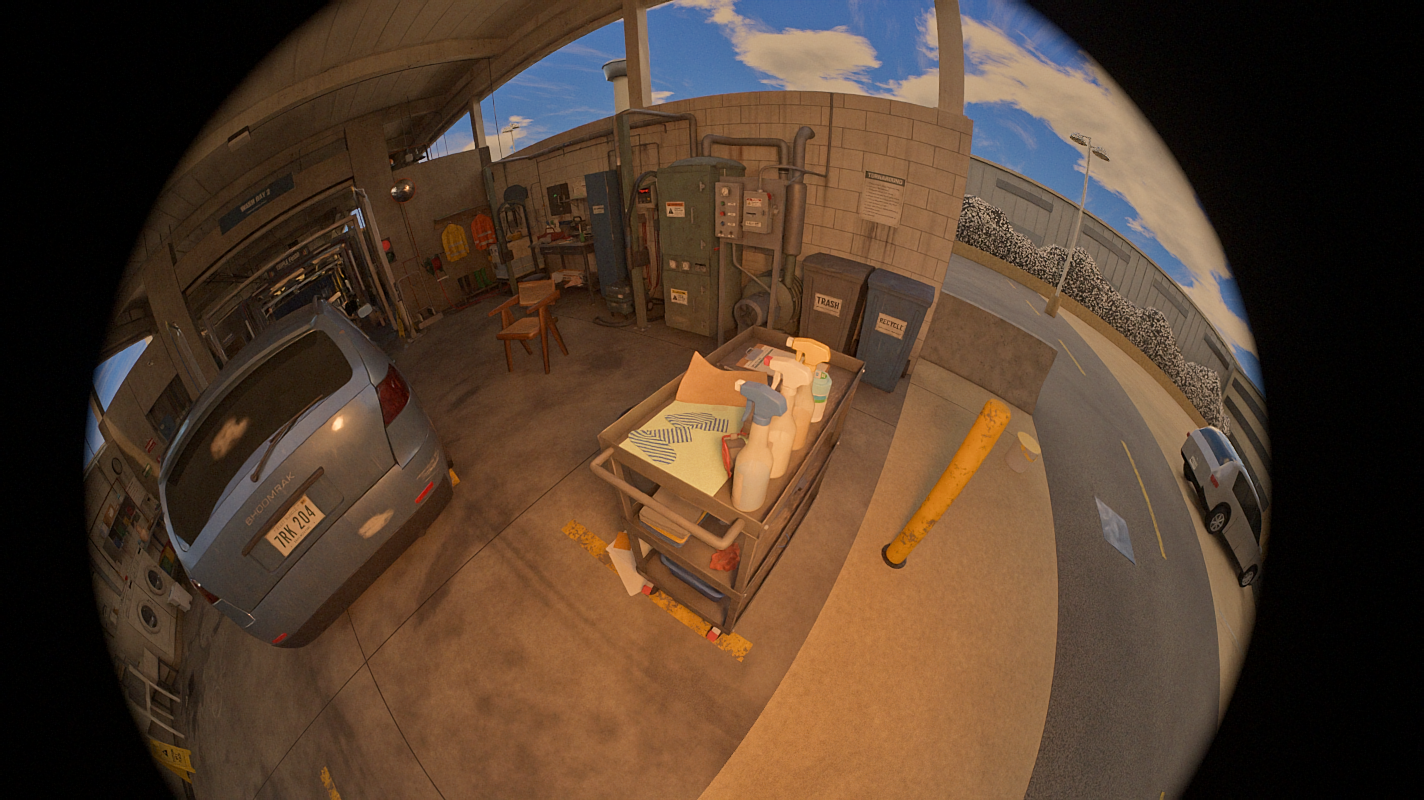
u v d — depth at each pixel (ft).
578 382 9.593
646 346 10.894
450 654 4.535
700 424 3.249
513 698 4.156
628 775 3.495
